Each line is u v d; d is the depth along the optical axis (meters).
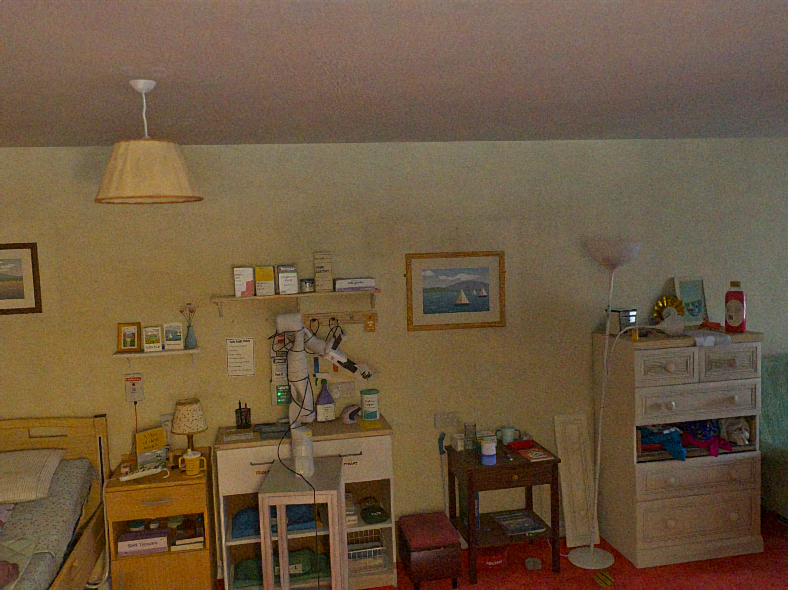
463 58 2.152
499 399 4.205
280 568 3.478
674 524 3.867
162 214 3.770
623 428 3.959
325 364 3.993
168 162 2.240
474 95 2.728
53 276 3.690
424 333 4.089
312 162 3.899
